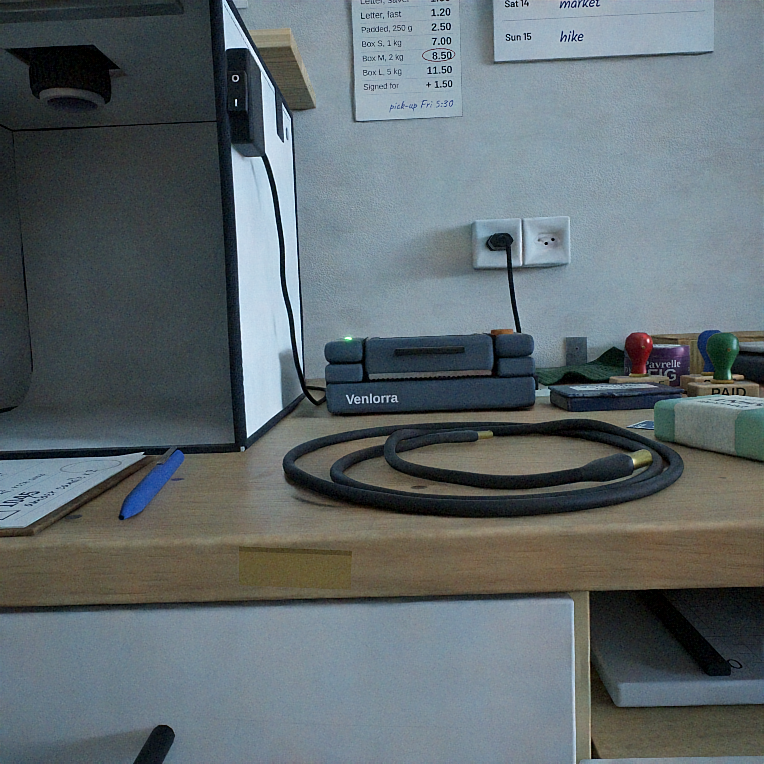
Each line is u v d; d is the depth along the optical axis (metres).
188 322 0.747
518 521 0.284
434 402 0.592
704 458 0.386
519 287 0.996
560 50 0.954
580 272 0.992
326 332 1.008
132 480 0.386
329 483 0.331
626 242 0.986
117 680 0.288
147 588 0.280
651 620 0.416
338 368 0.591
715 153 0.972
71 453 0.459
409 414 0.601
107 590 0.280
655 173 0.977
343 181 0.988
